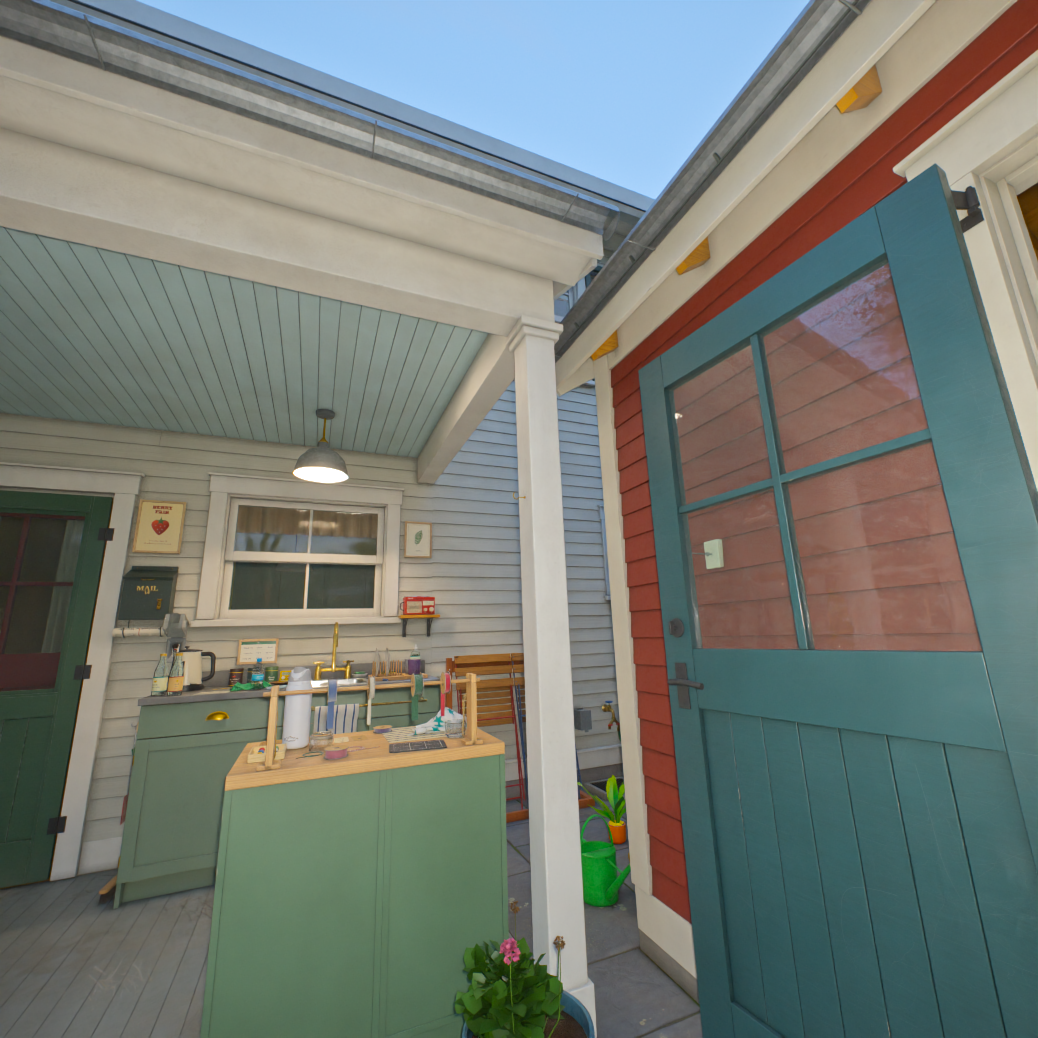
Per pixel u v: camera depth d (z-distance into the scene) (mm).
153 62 1253
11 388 2569
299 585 6035
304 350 2319
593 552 4183
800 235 1373
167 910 2160
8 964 1823
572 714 1551
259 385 2621
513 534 3930
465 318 1810
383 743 1647
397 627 3420
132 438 3056
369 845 1396
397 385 2669
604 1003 1535
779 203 1431
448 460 3266
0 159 1277
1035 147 938
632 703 1923
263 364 2424
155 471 3065
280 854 1311
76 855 2516
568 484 4239
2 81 1188
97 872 2548
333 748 1477
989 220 968
